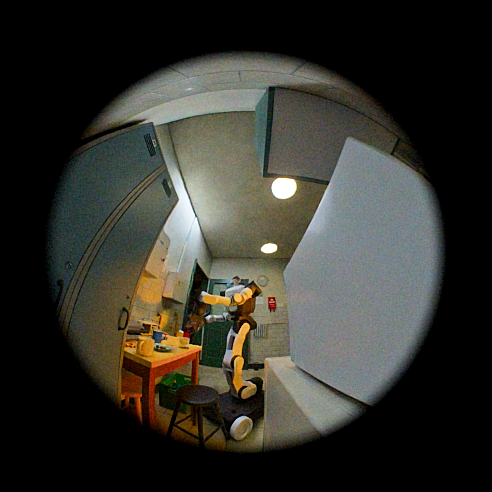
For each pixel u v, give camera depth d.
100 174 0.245
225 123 1.048
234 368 0.825
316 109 0.209
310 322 0.183
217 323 2.563
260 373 1.773
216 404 0.497
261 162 0.442
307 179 0.424
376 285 0.073
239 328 1.097
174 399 0.619
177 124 0.985
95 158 0.201
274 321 2.632
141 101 0.131
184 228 1.865
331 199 0.138
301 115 0.236
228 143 1.262
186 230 1.939
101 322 0.260
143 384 0.281
